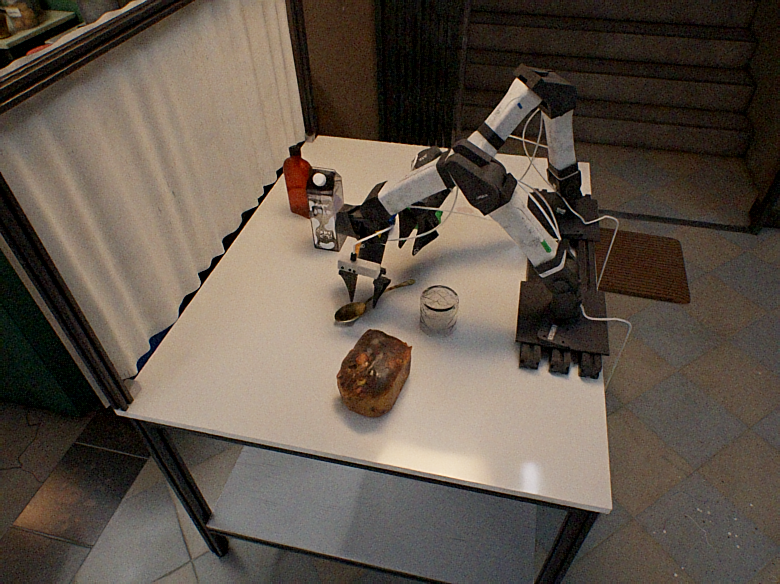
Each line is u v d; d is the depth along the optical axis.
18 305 1.640
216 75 1.326
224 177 1.424
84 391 1.970
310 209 1.382
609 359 2.178
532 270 1.340
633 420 1.970
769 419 1.970
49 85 0.802
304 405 1.100
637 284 2.491
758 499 1.750
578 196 1.416
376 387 1.029
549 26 3.608
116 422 1.976
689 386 2.079
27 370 1.836
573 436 1.045
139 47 1.042
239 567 1.607
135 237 1.096
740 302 2.413
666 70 3.487
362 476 1.569
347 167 1.783
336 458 1.031
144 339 1.188
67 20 2.850
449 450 1.024
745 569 1.595
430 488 1.541
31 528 1.695
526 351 1.149
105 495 1.772
